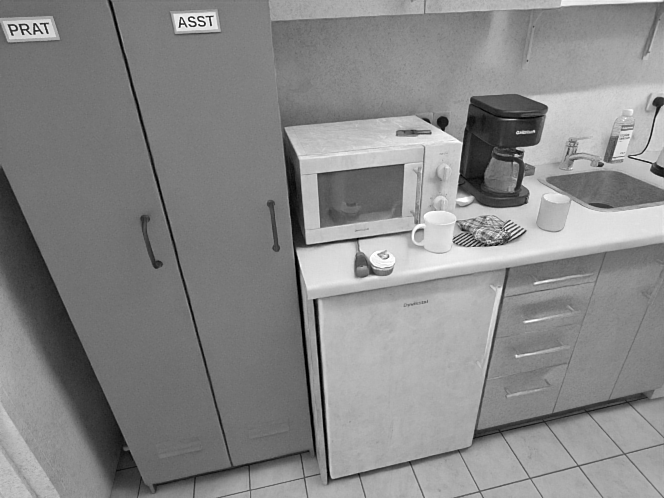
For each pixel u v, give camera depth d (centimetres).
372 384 131.4
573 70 160.4
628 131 168.0
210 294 115.4
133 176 95.9
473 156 149.5
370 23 137.1
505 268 124.0
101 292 108.1
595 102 169.1
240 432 144.7
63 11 78.8
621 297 138.6
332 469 148.6
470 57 149.5
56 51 81.5
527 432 170.0
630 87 169.2
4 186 115.9
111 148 92.1
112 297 109.5
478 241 122.4
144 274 108.3
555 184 166.8
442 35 143.8
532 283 122.0
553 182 166.2
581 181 168.8
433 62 147.5
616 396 167.4
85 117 88.1
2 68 81.0
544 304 132.2
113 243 102.5
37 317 122.9
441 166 117.6
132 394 126.4
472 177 153.9
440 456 162.3
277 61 136.6
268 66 90.9
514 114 126.4
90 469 141.8
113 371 120.9
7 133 86.4
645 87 170.7
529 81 158.7
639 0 128.3
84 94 86.0
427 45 144.3
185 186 99.6
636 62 164.5
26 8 77.4
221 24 85.3
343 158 111.7
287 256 114.9
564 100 165.7
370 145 117.1
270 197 105.6
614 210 137.1
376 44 140.6
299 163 109.8
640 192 158.7
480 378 141.6
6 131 86.2
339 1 103.9
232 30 86.2
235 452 149.1
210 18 84.2
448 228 114.0
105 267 105.1
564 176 166.2
